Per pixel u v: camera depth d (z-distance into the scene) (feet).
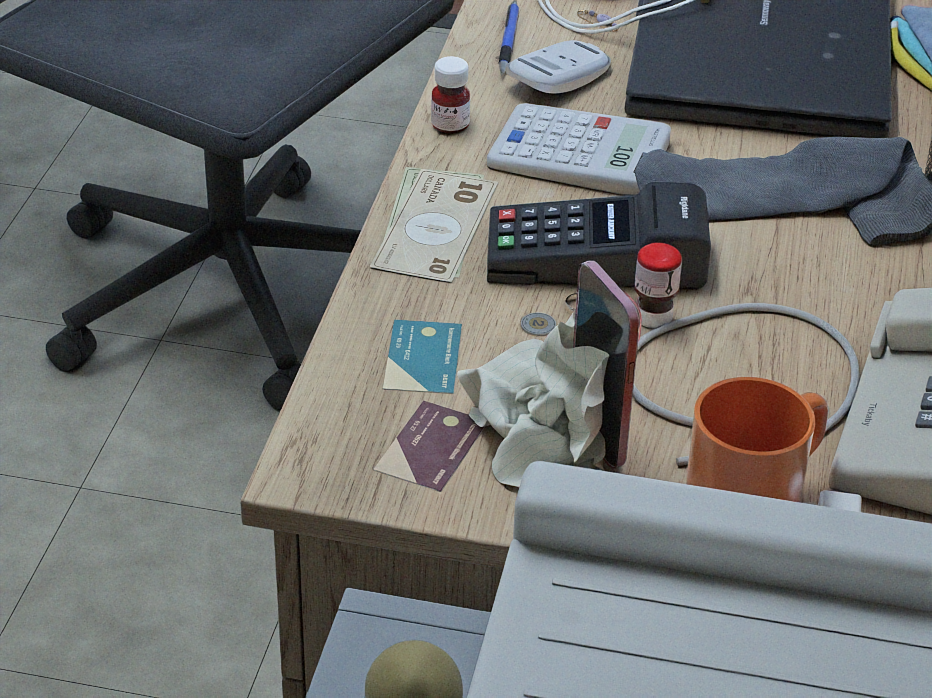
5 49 7.942
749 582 3.744
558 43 6.134
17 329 8.905
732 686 3.540
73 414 8.459
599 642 3.616
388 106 10.454
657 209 5.248
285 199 9.757
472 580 4.637
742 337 5.114
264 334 8.503
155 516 7.981
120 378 8.653
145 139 10.150
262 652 7.422
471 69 6.131
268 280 9.235
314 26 8.030
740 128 5.901
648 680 3.547
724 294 5.256
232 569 7.758
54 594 7.630
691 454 4.446
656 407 4.856
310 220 9.622
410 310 5.170
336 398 4.886
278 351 8.412
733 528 3.709
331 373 4.961
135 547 7.840
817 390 4.953
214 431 8.394
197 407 8.513
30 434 8.352
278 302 9.105
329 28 8.010
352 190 9.832
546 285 5.269
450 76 5.713
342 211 9.688
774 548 3.688
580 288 4.596
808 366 5.027
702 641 3.623
